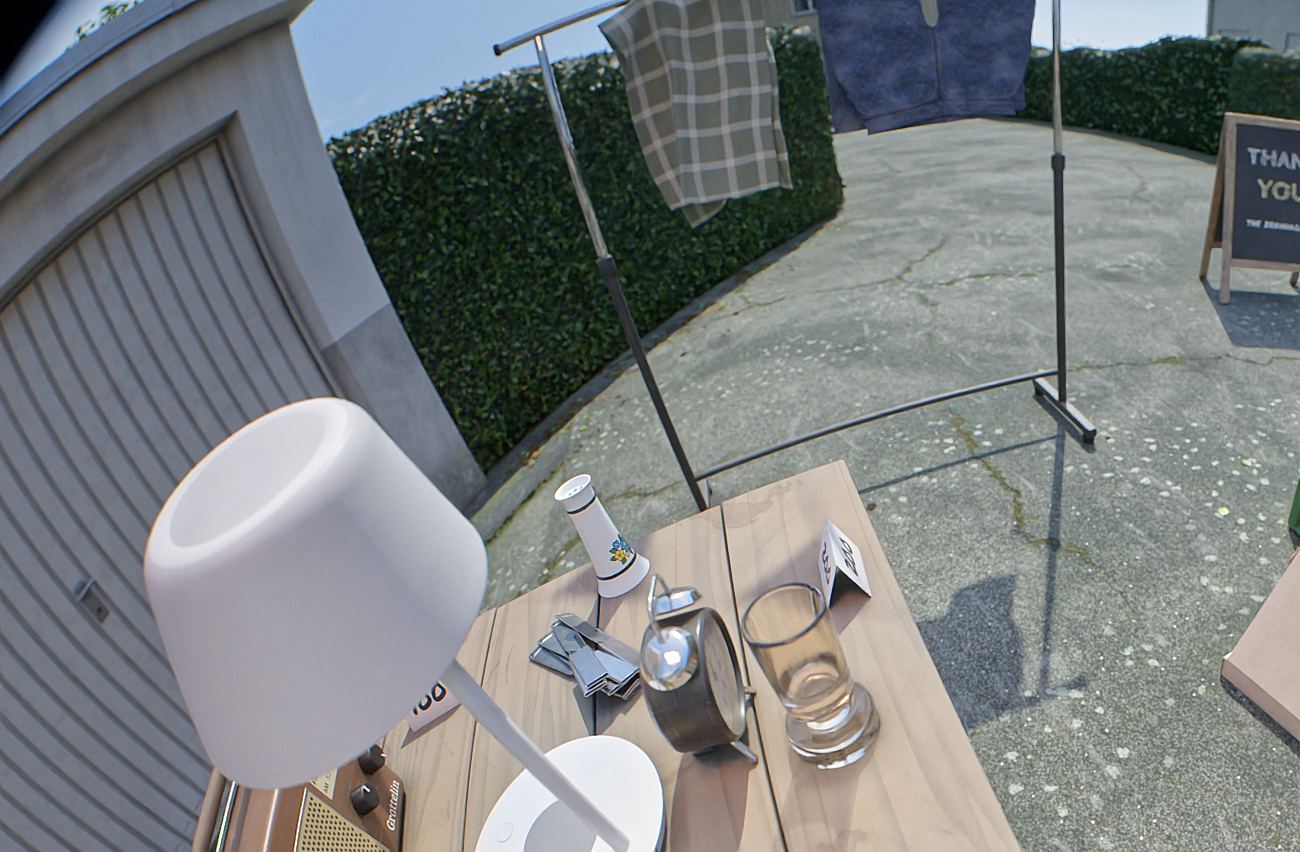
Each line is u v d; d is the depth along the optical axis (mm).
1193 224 3757
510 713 509
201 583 116
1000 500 1838
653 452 2124
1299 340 2564
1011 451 1983
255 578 135
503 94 1330
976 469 1929
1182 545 1730
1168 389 2229
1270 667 1383
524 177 1688
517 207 1720
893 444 2027
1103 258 3189
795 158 3503
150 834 901
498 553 1858
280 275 888
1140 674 1490
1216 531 1766
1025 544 1729
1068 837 1279
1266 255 2601
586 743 469
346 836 353
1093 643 1538
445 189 1336
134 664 793
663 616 567
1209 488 1878
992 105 1168
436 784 467
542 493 2051
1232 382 2281
